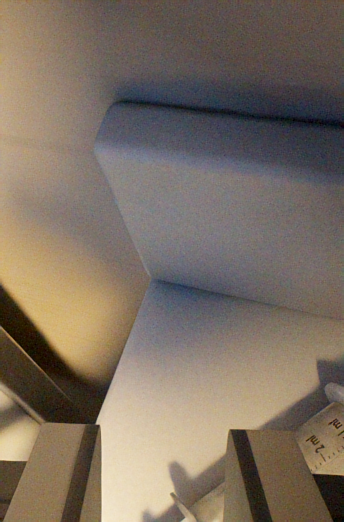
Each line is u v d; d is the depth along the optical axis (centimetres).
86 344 50.2
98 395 63.1
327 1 16.9
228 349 28.4
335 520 7.5
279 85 20.0
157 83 21.9
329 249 22.7
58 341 52.2
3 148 29.2
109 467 28.5
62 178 29.6
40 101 25.1
